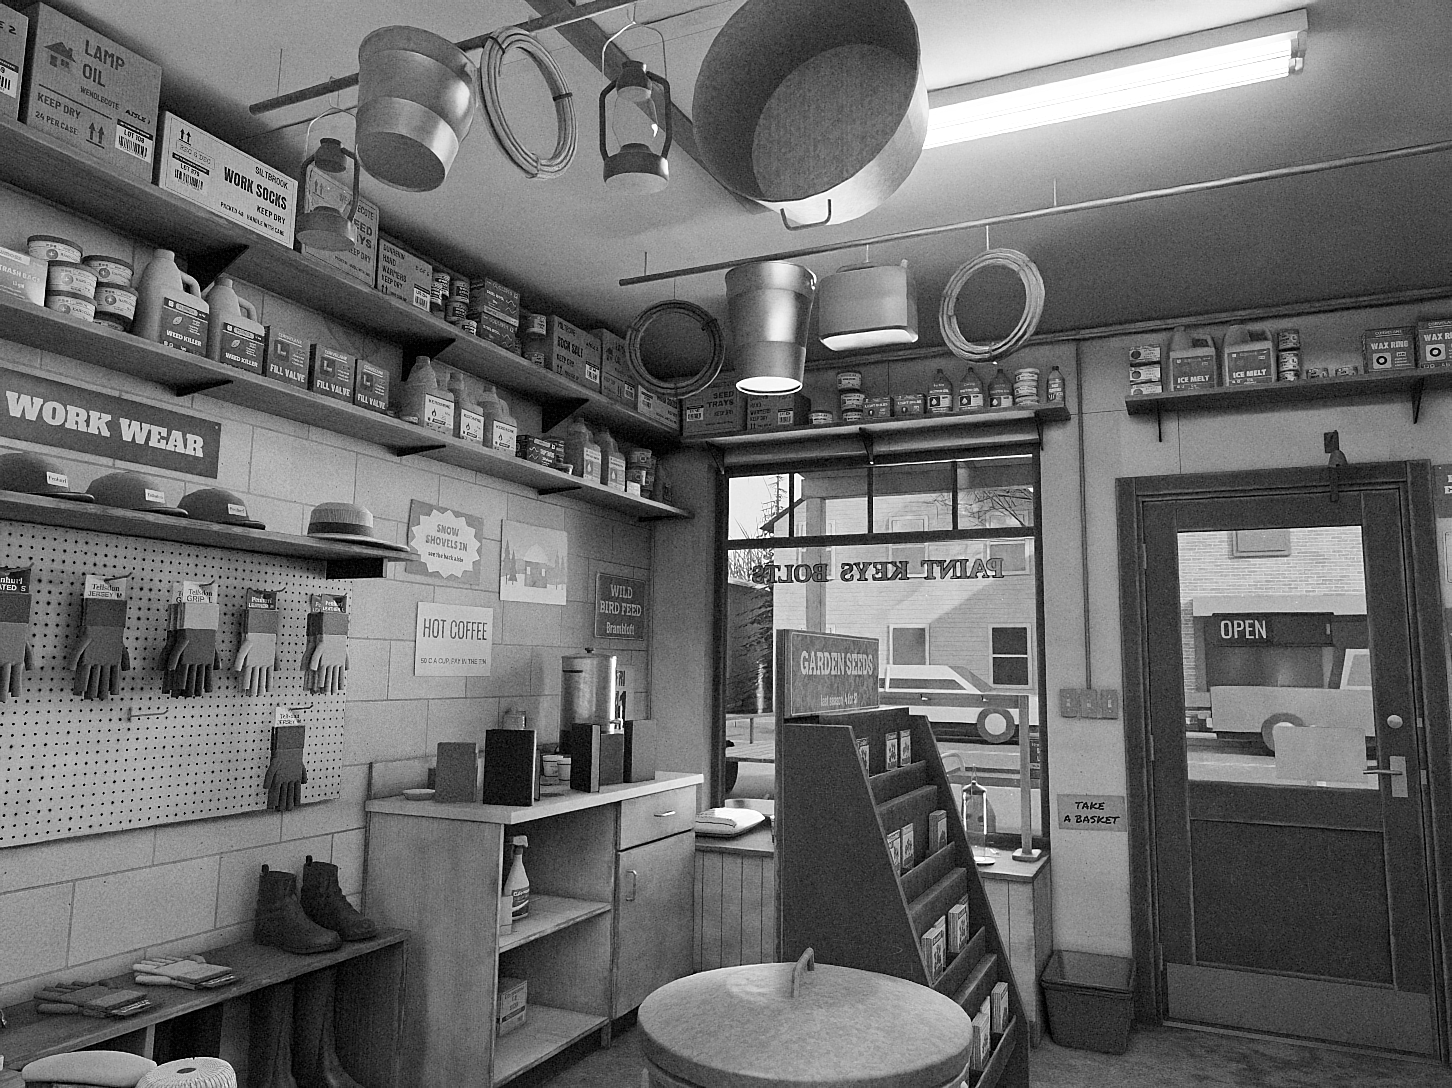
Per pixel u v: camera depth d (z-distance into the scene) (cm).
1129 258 361.3
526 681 412.9
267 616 288.5
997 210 325.1
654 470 488.4
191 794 271.4
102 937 250.4
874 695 242.6
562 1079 331.7
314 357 306.0
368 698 333.9
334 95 264.4
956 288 314.1
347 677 326.0
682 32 236.1
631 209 328.0
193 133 252.9
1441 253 353.4
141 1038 225.8
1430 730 366.5
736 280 330.1
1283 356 393.5
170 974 246.8
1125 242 347.9
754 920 415.0
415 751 352.9
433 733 361.5
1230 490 404.3
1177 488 411.7
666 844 398.7
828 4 186.0
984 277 380.6
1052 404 414.8
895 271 312.4
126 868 256.7
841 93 194.5
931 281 385.2
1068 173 300.3
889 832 198.8
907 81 188.7
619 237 349.5
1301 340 401.2
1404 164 292.4
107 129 233.3
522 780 321.2
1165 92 241.8
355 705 328.6
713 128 191.1
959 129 261.9
